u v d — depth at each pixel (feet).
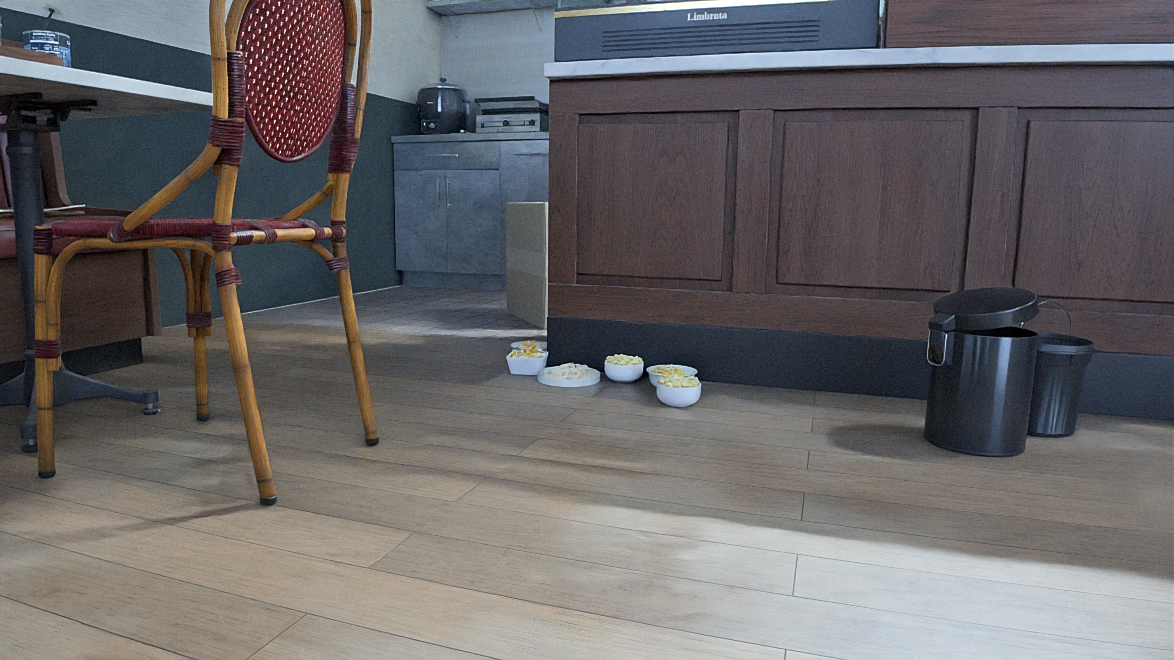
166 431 5.151
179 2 9.318
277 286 11.502
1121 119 5.599
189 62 9.562
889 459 4.796
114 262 6.796
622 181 6.954
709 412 5.887
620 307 7.124
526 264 10.237
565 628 2.818
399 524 3.725
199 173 3.607
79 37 8.060
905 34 5.834
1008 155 5.853
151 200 3.646
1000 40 5.618
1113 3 5.323
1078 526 3.740
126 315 6.961
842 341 6.485
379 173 13.904
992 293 4.990
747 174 6.552
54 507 3.791
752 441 5.157
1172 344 5.660
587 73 6.726
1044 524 3.770
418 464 4.605
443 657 2.615
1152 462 4.722
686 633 2.791
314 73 4.173
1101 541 3.558
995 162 5.892
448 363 7.589
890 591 3.104
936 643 2.714
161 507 3.846
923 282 6.236
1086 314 5.837
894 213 6.228
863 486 4.318
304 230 4.342
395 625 2.812
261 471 3.877
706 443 5.103
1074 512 3.921
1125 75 5.489
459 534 3.626
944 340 4.875
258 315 10.682
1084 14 5.399
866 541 3.588
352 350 4.854
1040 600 3.010
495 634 2.768
